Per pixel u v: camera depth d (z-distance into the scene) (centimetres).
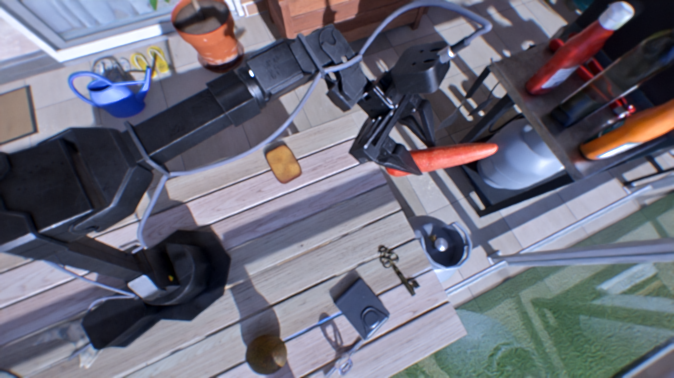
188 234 61.2
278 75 24.4
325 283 60.1
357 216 65.4
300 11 138.6
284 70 24.6
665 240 66.1
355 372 54.7
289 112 160.6
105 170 22.7
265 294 58.9
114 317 51.3
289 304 58.4
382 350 56.1
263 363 48.1
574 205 147.3
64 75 163.8
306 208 65.6
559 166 110.4
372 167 69.8
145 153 23.6
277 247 62.3
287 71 24.7
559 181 91.2
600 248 80.9
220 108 25.7
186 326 56.4
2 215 19.8
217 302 58.1
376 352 56.0
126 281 40.9
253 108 27.1
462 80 173.0
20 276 58.4
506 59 67.1
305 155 70.6
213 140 152.8
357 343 56.4
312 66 27.6
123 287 53.0
